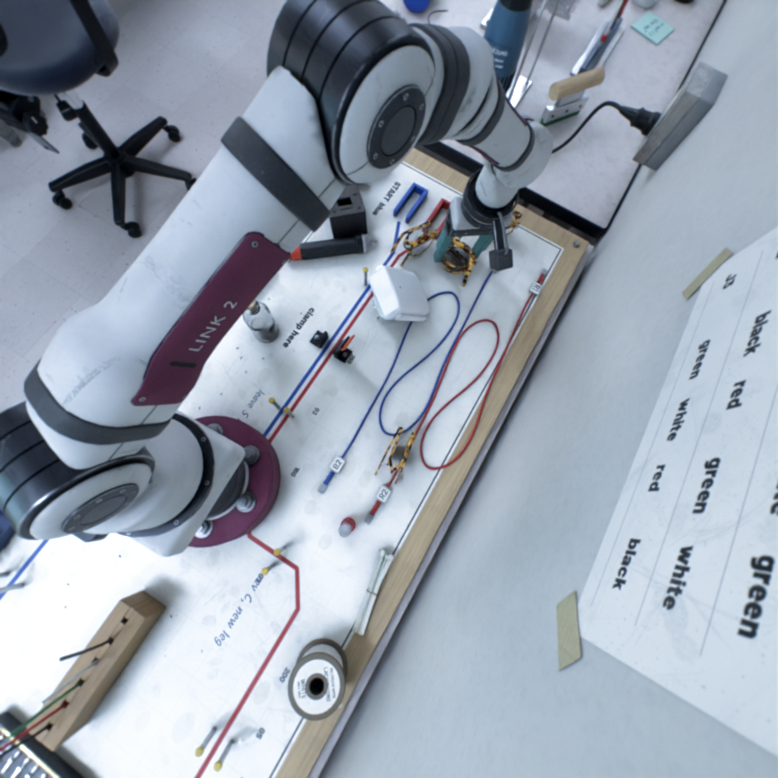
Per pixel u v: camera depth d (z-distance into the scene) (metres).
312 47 0.170
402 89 0.176
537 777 0.183
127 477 0.259
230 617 0.503
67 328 0.204
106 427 0.218
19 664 0.477
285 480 0.554
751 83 0.445
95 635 0.447
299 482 0.554
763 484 0.158
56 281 1.514
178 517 0.359
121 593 0.504
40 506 0.227
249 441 0.520
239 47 1.904
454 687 0.308
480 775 0.222
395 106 0.180
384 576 0.527
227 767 0.461
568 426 0.387
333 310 0.631
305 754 0.469
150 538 0.355
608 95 0.833
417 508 0.554
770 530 0.145
